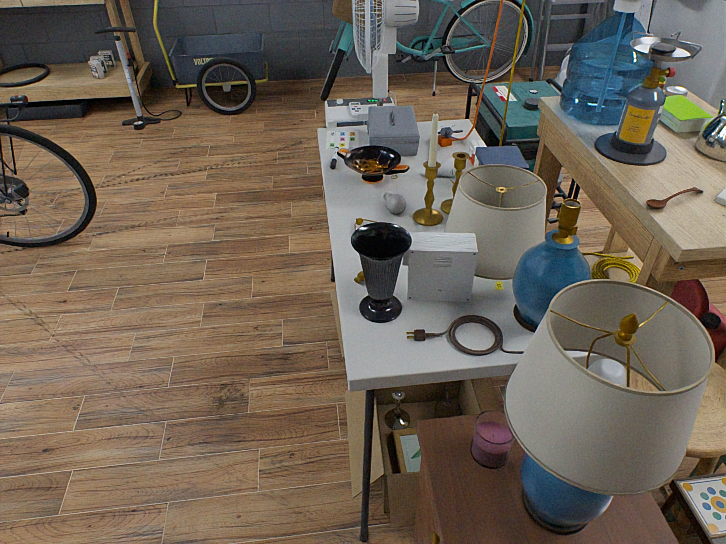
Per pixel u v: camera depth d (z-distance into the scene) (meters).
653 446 0.710
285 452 1.821
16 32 3.965
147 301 2.401
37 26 3.957
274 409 1.956
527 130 2.531
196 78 3.797
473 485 1.066
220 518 1.651
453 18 3.907
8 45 4.013
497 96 2.779
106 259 2.634
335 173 1.770
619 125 1.582
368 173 1.643
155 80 4.299
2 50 4.029
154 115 3.869
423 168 1.790
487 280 1.354
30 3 3.459
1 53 4.041
